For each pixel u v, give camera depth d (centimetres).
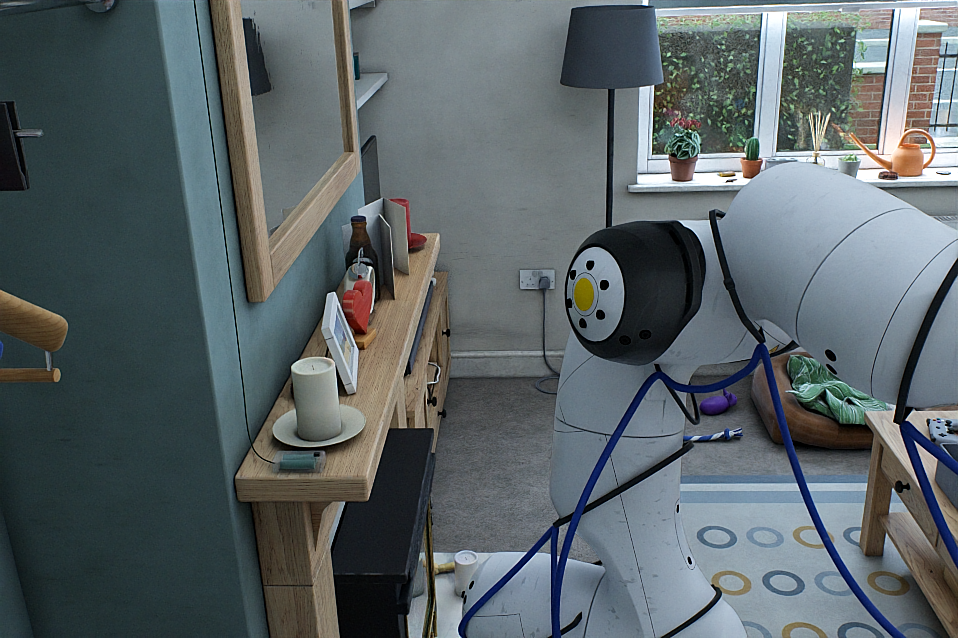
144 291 128.3
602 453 72.4
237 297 144.3
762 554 292.1
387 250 209.0
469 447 362.0
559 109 377.1
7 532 143.9
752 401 389.6
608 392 76.4
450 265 403.3
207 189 131.5
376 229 213.2
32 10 97.0
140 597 147.1
